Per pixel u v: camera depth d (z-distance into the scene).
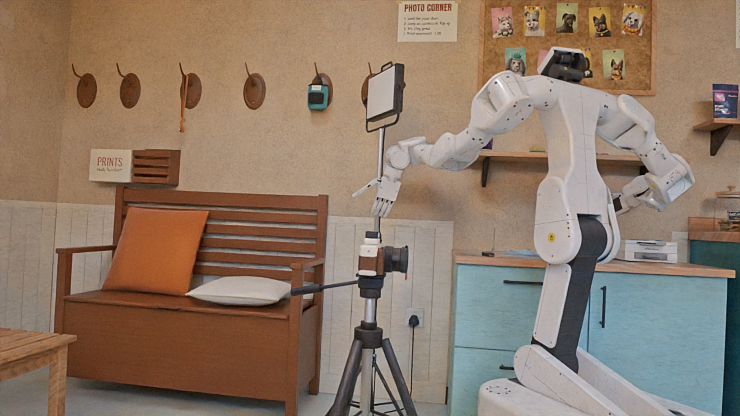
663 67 2.369
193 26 2.699
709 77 2.339
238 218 2.573
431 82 2.515
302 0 2.622
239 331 2.143
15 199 2.485
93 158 2.634
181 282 2.393
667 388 1.838
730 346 1.951
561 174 1.519
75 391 2.337
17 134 2.479
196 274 2.638
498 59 2.463
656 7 2.366
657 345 1.849
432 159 1.755
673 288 1.849
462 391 1.938
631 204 2.051
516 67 2.449
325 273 2.546
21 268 2.535
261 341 2.129
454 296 2.163
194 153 2.670
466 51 2.497
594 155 1.555
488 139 1.600
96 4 2.785
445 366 2.449
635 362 1.857
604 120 1.659
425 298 2.475
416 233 2.493
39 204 2.635
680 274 1.823
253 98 2.619
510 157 2.290
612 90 2.379
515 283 1.889
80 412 2.099
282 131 2.609
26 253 2.564
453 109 2.495
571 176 1.495
